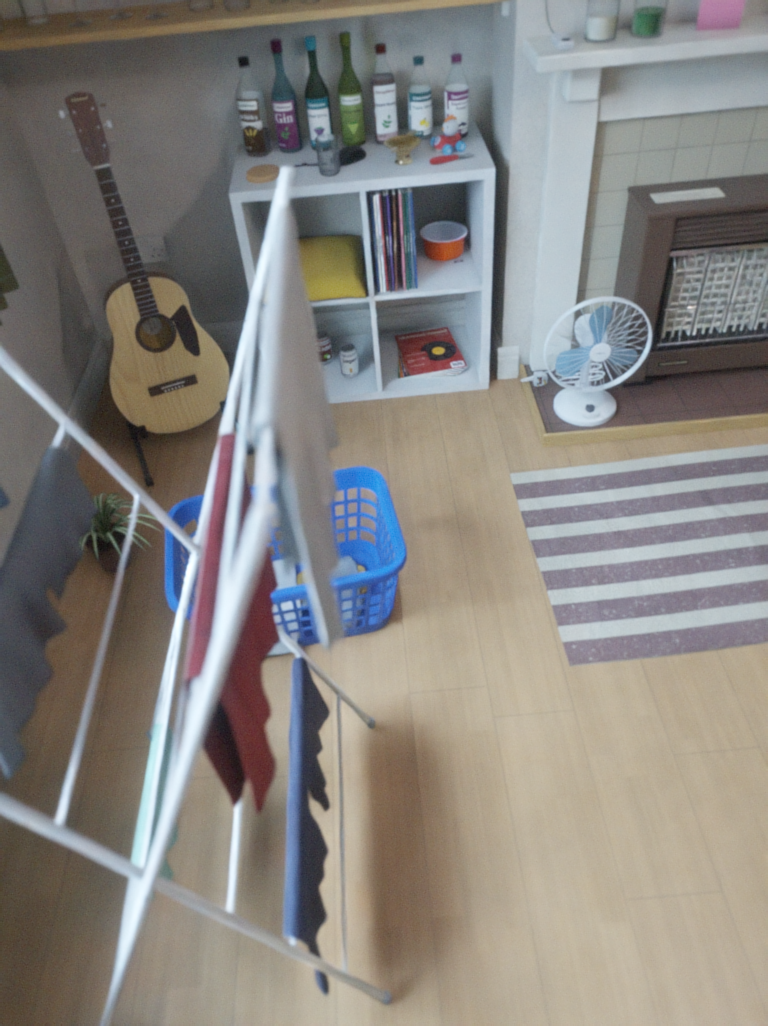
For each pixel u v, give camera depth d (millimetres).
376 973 1479
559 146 2221
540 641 1991
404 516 2348
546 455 2499
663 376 2679
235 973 1497
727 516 2244
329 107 2355
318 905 1409
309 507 705
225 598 696
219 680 658
